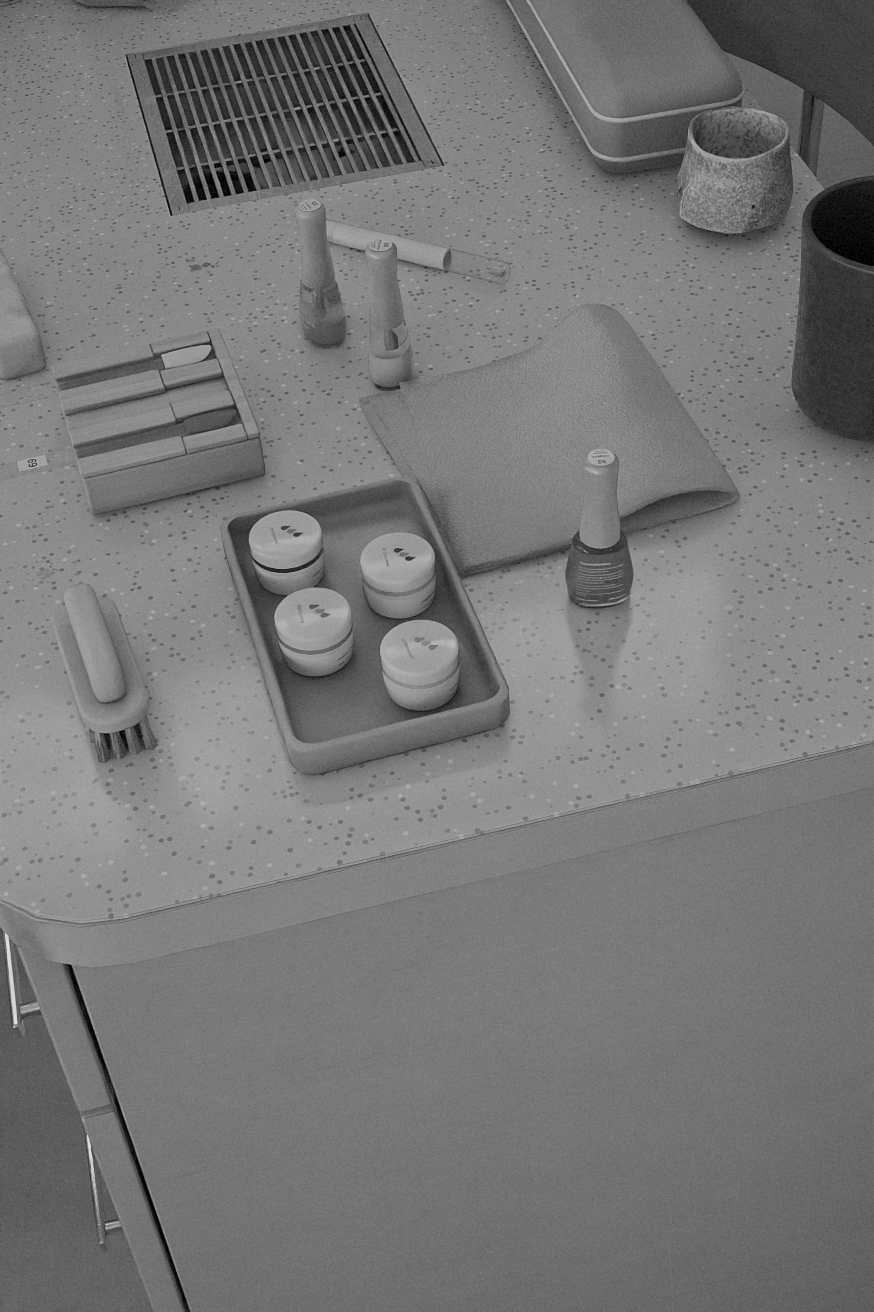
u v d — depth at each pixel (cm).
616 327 88.4
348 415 89.1
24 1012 91.2
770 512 82.4
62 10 121.1
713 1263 108.6
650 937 82.8
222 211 102.7
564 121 107.5
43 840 71.4
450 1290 102.5
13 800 72.9
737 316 93.0
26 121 111.0
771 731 73.3
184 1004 77.5
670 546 81.2
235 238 100.6
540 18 107.8
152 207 103.4
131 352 88.7
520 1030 85.5
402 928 77.6
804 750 72.5
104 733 74.8
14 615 80.4
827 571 79.6
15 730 75.6
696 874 80.3
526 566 80.8
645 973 84.8
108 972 74.7
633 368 86.4
